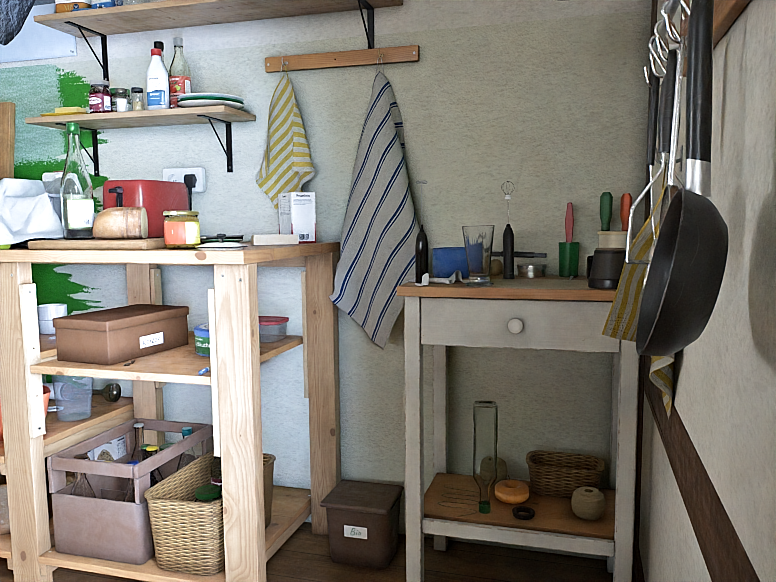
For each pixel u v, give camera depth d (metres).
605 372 1.921
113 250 1.601
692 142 0.597
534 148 1.907
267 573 1.921
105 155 2.309
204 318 2.270
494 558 1.994
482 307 1.591
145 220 1.766
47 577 1.827
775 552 0.568
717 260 0.557
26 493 1.782
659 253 0.695
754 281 0.656
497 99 1.921
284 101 2.075
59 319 1.759
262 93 2.121
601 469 1.788
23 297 1.710
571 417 1.962
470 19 1.918
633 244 1.235
